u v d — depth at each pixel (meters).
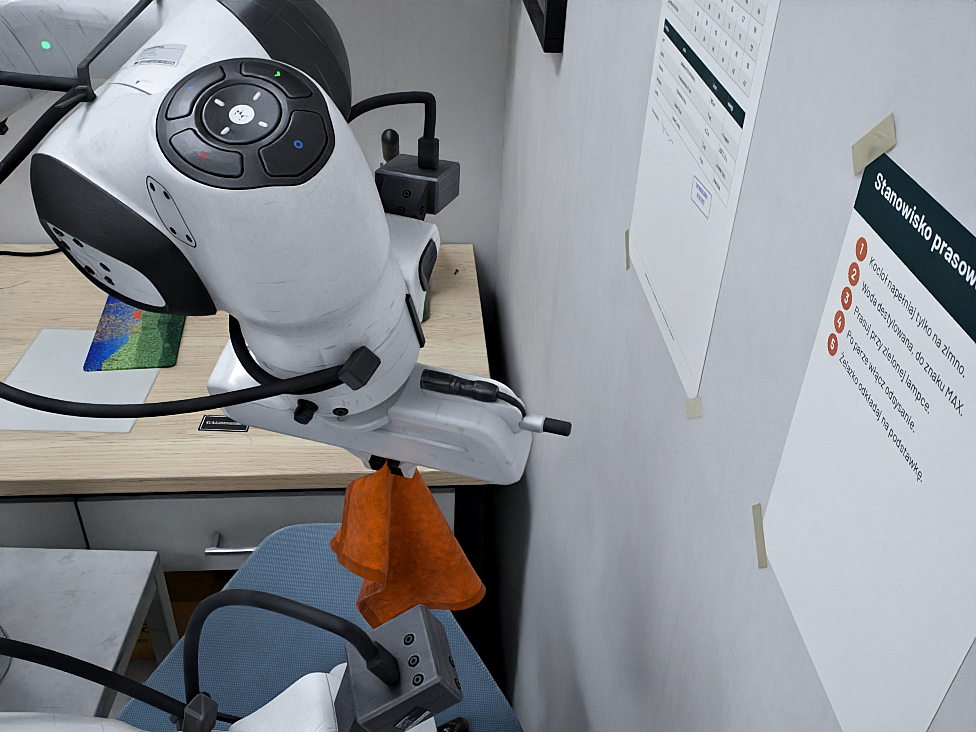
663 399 0.652
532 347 1.340
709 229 0.546
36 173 0.429
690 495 0.592
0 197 1.699
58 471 1.241
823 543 0.400
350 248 0.406
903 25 0.332
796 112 0.424
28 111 1.614
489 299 1.908
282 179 0.368
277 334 0.441
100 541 1.331
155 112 0.379
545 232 1.200
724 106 0.518
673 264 0.621
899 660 0.339
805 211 0.416
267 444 1.304
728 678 0.525
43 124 0.442
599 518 0.878
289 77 0.386
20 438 1.293
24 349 1.466
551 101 1.138
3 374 1.411
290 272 0.395
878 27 0.350
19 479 1.227
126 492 1.254
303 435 0.601
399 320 0.473
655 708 0.683
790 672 0.438
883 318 0.347
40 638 1.097
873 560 0.357
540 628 1.292
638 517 0.728
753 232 0.478
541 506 1.267
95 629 1.111
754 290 0.478
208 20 0.457
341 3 1.553
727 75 0.512
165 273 0.419
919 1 0.322
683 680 0.612
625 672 0.778
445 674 0.399
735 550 0.511
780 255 0.444
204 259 0.403
